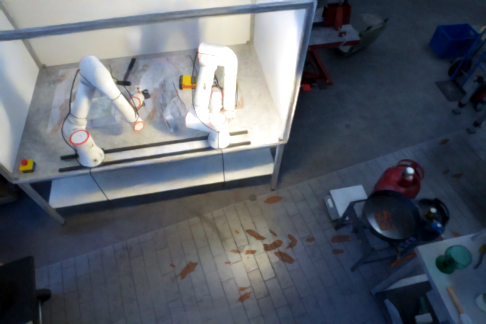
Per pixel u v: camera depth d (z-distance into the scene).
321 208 2.685
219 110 2.212
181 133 2.228
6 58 2.140
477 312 1.442
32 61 2.503
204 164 2.649
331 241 2.521
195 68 2.624
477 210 2.686
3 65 2.093
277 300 2.266
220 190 2.773
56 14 2.304
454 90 3.537
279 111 2.284
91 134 2.213
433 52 3.940
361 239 2.146
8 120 2.062
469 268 1.556
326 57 3.842
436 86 3.577
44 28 1.281
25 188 2.102
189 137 2.208
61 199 2.447
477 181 2.855
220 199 2.722
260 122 2.295
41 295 2.165
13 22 2.261
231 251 2.465
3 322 1.448
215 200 2.716
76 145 1.865
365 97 3.456
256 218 2.625
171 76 2.564
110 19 1.311
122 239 2.511
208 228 2.570
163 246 2.482
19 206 2.660
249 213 2.650
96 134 2.213
